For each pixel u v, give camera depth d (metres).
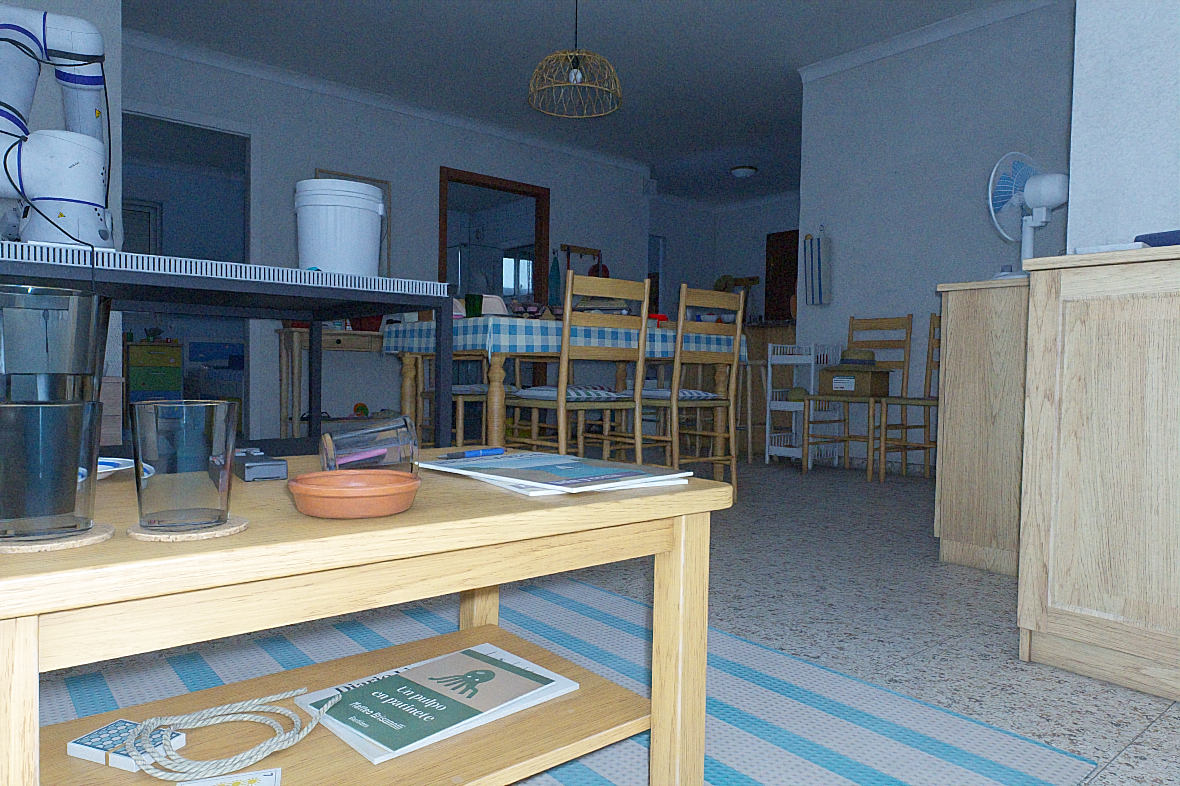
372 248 2.747
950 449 2.350
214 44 4.696
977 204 4.126
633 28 4.367
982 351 2.276
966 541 2.316
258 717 0.892
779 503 3.382
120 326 3.555
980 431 2.282
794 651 1.579
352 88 5.370
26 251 1.836
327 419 5.098
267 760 0.807
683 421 5.643
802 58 4.736
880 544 2.597
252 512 0.685
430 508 0.721
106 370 3.255
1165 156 1.701
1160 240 1.485
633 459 4.958
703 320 5.665
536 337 2.843
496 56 4.795
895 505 3.387
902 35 4.371
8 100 1.996
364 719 0.881
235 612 0.590
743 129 6.137
